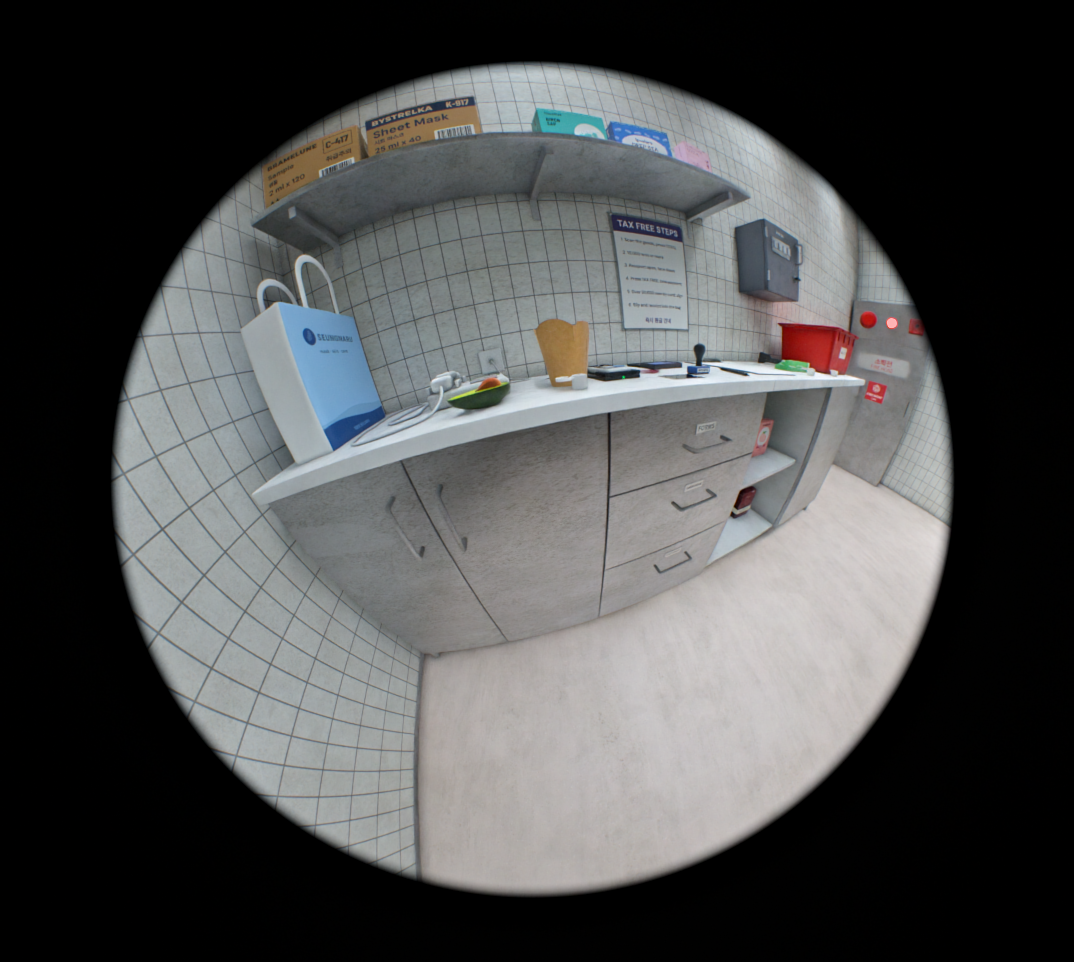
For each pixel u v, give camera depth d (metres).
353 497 0.338
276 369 0.250
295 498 0.310
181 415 0.145
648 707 0.501
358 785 0.202
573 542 0.494
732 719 0.371
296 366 0.261
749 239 0.427
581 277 0.545
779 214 0.377
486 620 0.606
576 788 0.332
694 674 0.543
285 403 0.283
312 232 0.253
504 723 0.532
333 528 0.358
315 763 0.165
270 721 0.149
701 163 0.249
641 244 0.496
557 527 0.460
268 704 0.166
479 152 0.218
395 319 0.512
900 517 0.526
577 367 0.400
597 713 0.524
